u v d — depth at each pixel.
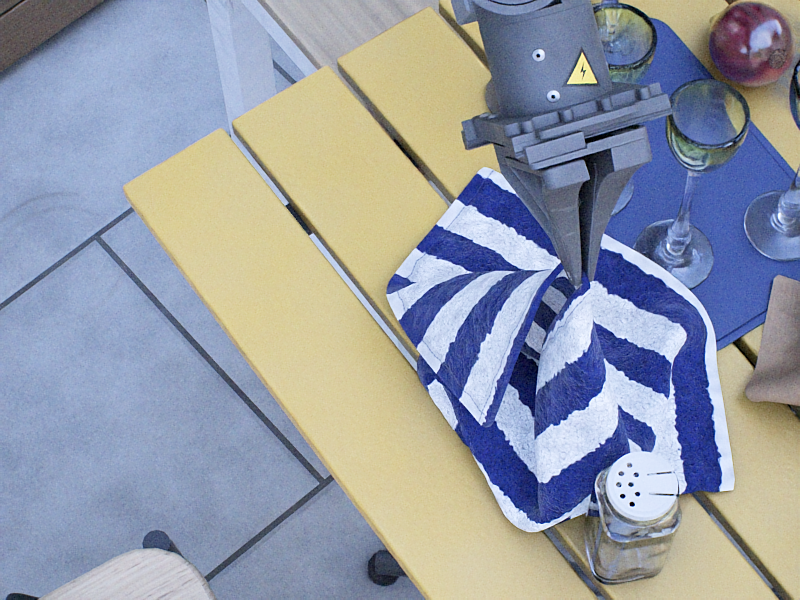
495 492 1.019
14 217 1.962
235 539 1.779
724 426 1.043
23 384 1.865
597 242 0.890
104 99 2.035
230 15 1.437
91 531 1.785
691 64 1.171
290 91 1.169
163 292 1.914
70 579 1.761
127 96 2.036
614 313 1.080
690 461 1.028
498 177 1.130
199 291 1.101
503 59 0.835
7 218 1.962
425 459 1.044
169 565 1.292
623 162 0.817
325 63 1.293
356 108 1.161
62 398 1.856
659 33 1.184
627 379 1.043
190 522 1.789
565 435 0.966
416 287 1.049
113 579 1.287
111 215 1.961
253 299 1.096
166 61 2.058
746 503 1.026
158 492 1.805
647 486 0.920
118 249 1.940
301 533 1.781
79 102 2.034
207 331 1.891
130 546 1.777
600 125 0.819
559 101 0.830
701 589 1.002
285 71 2.048
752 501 1.027
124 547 1.777
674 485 0.920
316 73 1.175
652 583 1.004
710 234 1.110
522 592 1.004
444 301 1.019
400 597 1.747
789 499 1.027
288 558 1.769
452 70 1.174
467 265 1.087
